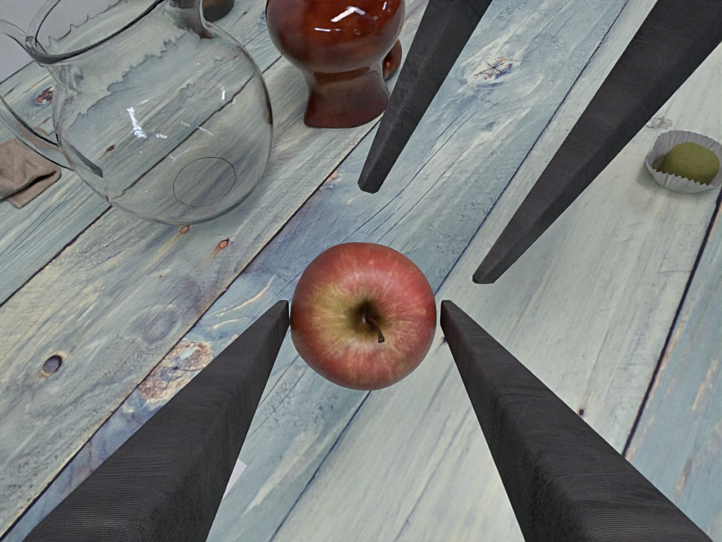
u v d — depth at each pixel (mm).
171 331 416
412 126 186
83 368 405
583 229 427
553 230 430
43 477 358
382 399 363
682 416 333
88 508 67
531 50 574
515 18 614
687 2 115
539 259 415
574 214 437
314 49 427
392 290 167
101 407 384
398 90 177
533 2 630
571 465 77
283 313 170
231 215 481
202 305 427
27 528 339
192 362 397
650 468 318
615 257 408
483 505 317
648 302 382
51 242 488
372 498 327
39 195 529
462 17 166
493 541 305
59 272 465
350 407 363
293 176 501
